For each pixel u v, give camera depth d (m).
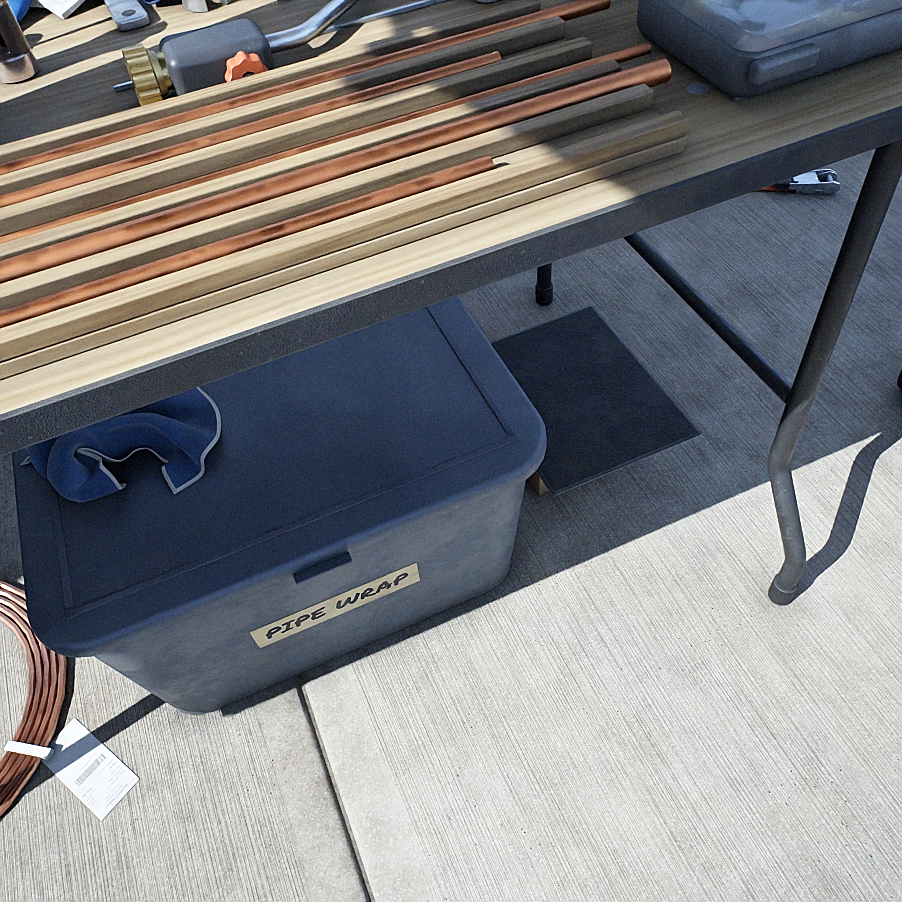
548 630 1.054
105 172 0.421
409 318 1.011
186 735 1.005
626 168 0.410
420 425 0.898
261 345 0.363
